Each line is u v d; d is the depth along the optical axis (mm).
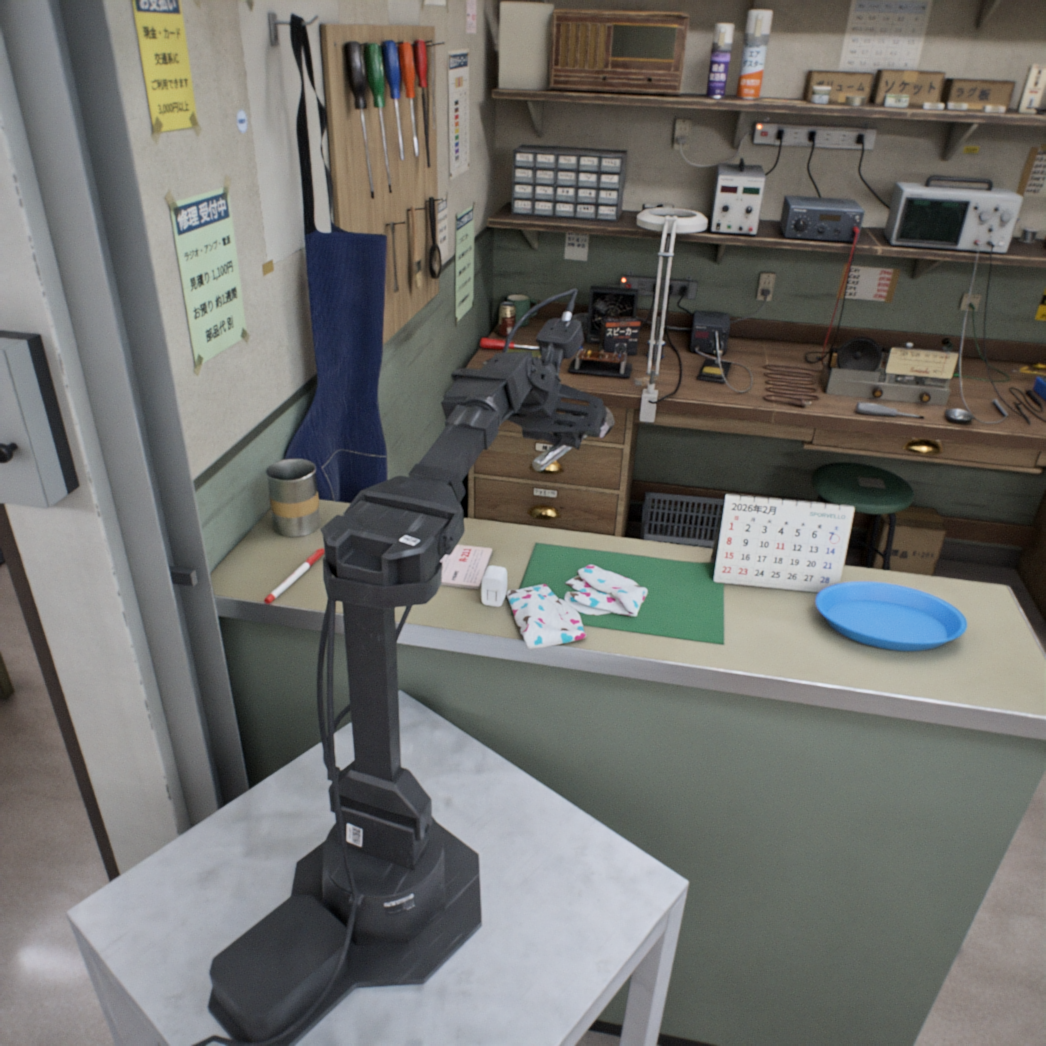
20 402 829
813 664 1116
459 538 775
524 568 1291
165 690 1104
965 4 2303
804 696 1094
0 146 756
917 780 1145
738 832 1256
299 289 1440
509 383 924
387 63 1634
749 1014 1462
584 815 1034
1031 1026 1642
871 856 1229
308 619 1191
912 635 1172
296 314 1441
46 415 866
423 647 1196
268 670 1276
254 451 1353
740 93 2381
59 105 755
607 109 2594
